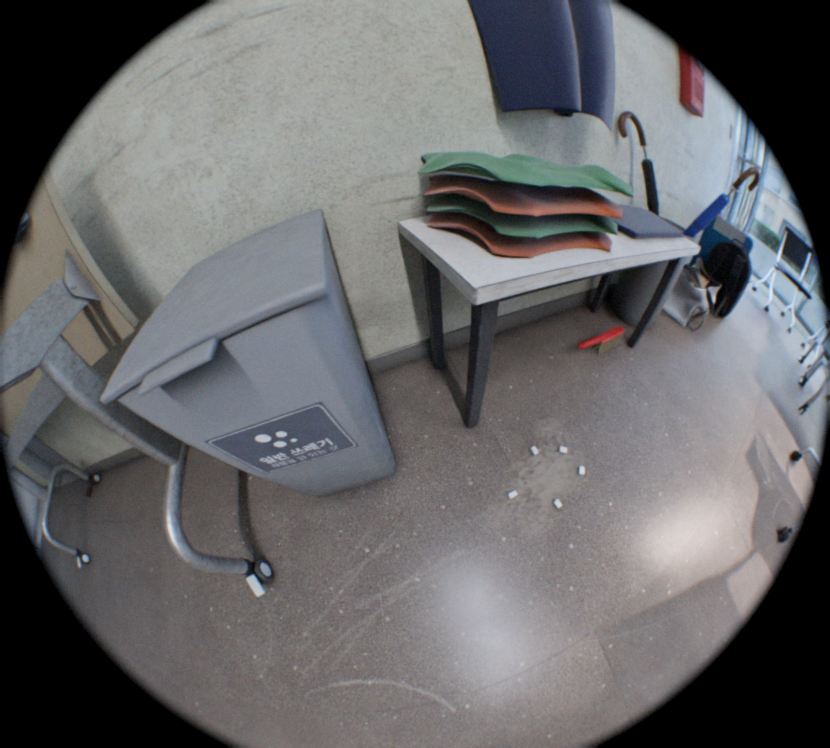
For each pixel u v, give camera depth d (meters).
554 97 0.247
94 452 0.525
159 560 0.395
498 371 0.751
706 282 0.665
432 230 0.409
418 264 0.583
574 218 0.311
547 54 0.178
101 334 0.232
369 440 0.385
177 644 0.216
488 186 0.288
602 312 0.874
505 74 0.252
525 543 0.430
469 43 0.210
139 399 0.161
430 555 0.447
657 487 0.416
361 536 0.489
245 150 0.275
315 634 0.329
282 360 0.205
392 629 0.341
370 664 0.283
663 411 0.544
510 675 0.233
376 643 0.319
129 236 0.255
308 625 0.343
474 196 0.287
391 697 0.223
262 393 0.226
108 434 0.519
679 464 0.428
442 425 0.658
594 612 0.282
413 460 0.604
